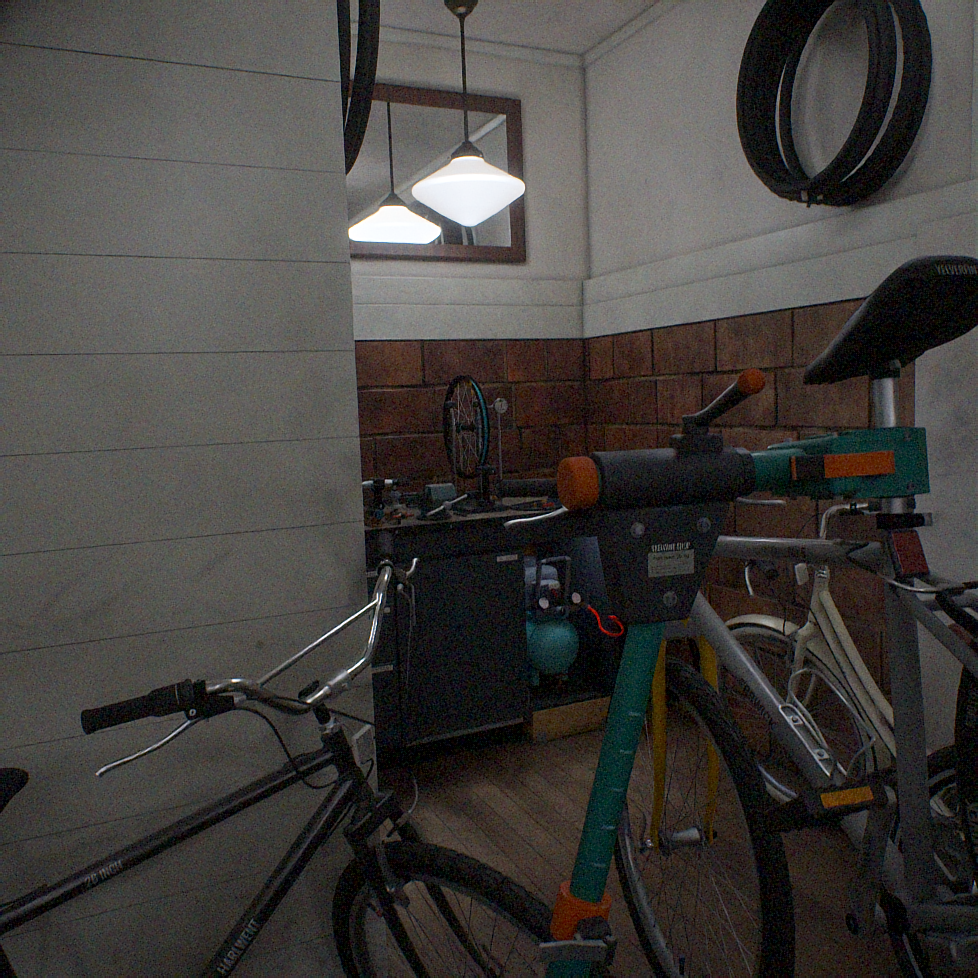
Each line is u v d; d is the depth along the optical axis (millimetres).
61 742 1511
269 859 1680
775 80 2930
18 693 1477
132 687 1552
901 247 2562
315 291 1633
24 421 1450
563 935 934
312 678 1688
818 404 2901
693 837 1589
